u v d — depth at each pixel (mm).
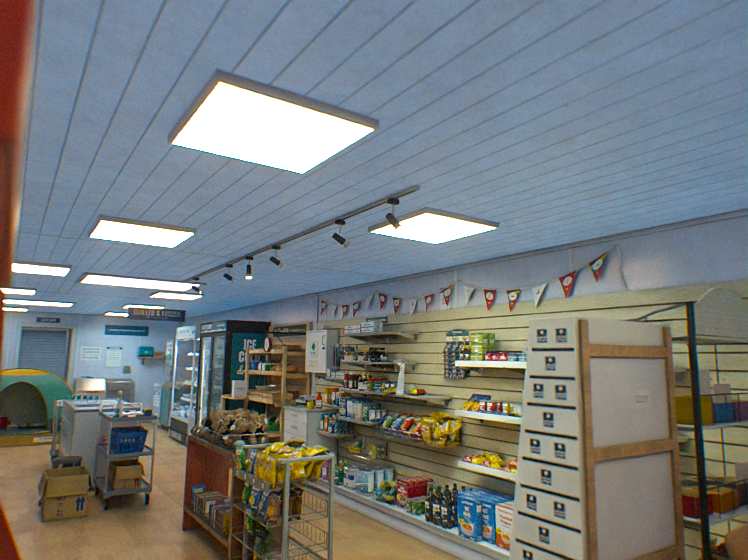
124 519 4833
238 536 3524
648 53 1500
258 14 1355
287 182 2652
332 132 1972
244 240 3988
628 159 2284
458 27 1395
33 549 4058
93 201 3032
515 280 4330
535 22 1370
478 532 3917
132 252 4520
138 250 4430
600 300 3666
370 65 1583
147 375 12016
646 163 2327
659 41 1443
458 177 2542
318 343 6590
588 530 1770
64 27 1421
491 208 3051
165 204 3070
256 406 7993
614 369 1963
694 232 3213
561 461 1850
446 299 4944
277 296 7623
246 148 2136
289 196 2882
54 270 5332
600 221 3297
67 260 4953
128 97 1802
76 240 4077
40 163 2439
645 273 3441
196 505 4313
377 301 5942
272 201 2979
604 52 1498
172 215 3308
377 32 1427
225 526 3826
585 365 1847
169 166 2453
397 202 2830
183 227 3589
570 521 1800
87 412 5862
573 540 1784
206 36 1451
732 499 2263
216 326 8258
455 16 1357
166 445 8850
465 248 4154
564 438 1848
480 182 2608
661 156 2245
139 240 3878
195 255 4612
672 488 2096
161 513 5034
